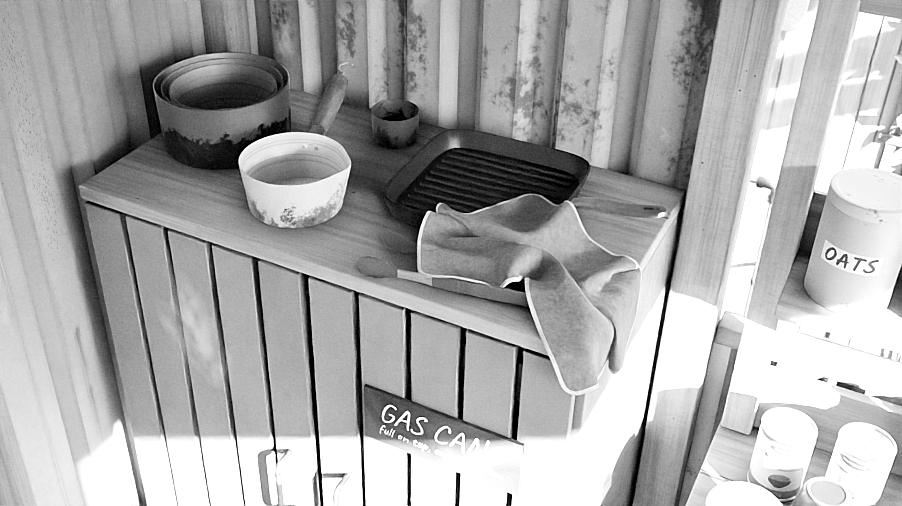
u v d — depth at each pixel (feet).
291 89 5.568
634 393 4.967
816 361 4.878
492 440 4.229
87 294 5.365
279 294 4.442
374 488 4.811
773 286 4.611
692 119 4.616
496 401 4.133
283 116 4.901
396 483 4.712
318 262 4.238
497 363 4.024
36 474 5.264
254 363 4.771
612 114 4.840
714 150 4.436
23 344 4.972
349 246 4.336
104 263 4.943
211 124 4.687
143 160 4.921
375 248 4.325
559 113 4.886
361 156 4.969
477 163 4.880
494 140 4.947
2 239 4.737
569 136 4.923
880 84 8.126
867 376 4.788
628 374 4.678
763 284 4.630
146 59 5.160
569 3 4.581
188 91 5.102
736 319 5.089
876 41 8.056
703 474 4.882
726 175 4.468
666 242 4.635
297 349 4.570
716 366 5.183
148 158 4.937
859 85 8.211
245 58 5.181
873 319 4.168
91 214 4.798
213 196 4.657
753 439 5.080
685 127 4.623
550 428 4.063
